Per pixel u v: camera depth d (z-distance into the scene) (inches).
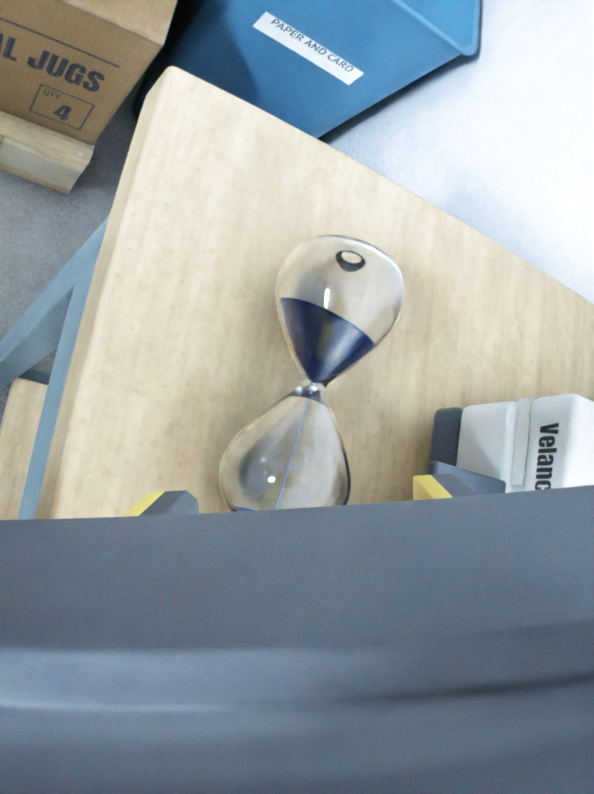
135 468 9.49
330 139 47.77
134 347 9.69
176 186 10.33
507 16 33.22
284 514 2.10
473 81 34.59
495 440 10.99
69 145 38.24
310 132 43.97
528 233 28.48
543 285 15.37
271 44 35.94
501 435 10.90
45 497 9.27
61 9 27.13
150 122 10.29
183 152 10.46
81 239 43.93
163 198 10.19
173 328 10.06
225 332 10.53
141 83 46.98
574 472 9.57
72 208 43.78
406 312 12.72
